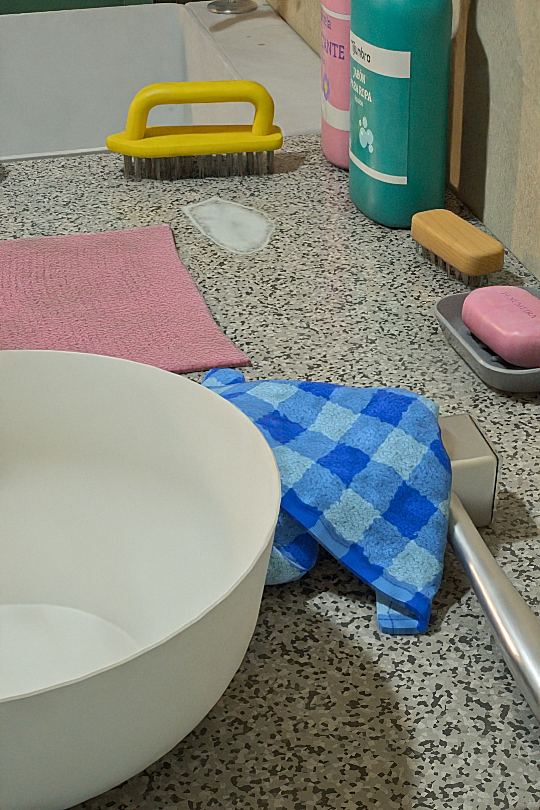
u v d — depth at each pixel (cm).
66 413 70.2
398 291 103.1
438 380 90.8
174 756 60.8
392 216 113.1
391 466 71.0
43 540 70.8
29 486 71.4
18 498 71.4
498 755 60.4
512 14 104.0
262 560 54.3
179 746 61.3
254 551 62.0
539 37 99.6
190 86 122.6
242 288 104.2
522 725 62.1
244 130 126.1
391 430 72.2
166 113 191.9
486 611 66.3
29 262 108.3
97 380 69.2
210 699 54.7
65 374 69.5
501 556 73.4
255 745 61.3
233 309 101.0
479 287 103.5
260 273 106.6
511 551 73.8
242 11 179.8
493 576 67.6
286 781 59.3
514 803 58.0
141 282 104.6
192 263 108.6
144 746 52.1
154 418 68.3
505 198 110.2
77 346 95.4
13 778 49.3
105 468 70.5
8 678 65.1
